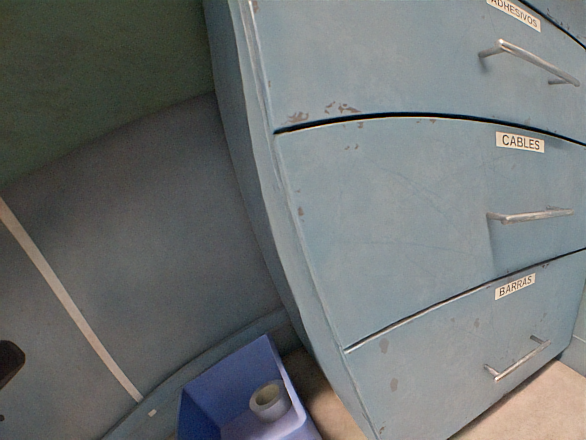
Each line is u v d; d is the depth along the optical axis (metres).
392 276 0.223
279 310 0.678
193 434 0.455
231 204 0.449
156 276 0.402
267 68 0.057
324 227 0.160
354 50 0.073
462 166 0.190
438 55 0.099
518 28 0.090
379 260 0.205
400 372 0.300
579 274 0.447
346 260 0.187
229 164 0.373
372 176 0.155
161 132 0.192
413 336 0.282
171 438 0.617
